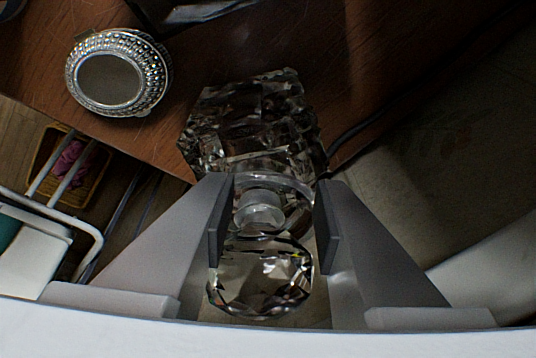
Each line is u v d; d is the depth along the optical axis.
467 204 0.152
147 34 0.163
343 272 0.067
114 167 1.238
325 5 0.154
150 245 0.063
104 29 0.161
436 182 0.176
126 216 1.176
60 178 1.158
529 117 0.143
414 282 0.056
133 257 0.059
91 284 0.051
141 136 0.214
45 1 0.144
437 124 0.199
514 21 0.149
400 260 0.062
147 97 0.171
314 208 0.101
